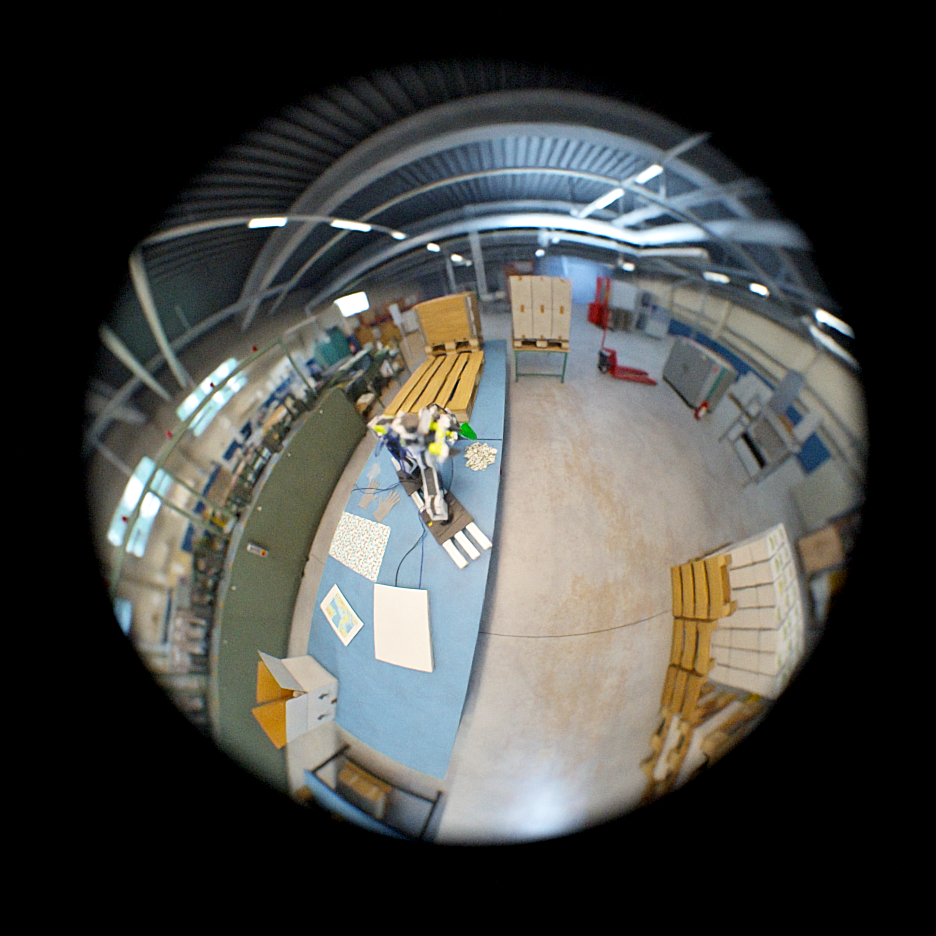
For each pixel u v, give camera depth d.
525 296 1.595
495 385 1.664
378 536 0.883
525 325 1.913
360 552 0.820
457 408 1.279
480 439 1.254
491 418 1.363
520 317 1.837
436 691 0.298
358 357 2.615
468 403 1.328
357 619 0.542
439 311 1.777
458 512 0.873
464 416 1.320
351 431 2.110
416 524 0.914
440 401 1.379
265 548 0.747
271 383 3.814
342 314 4.206
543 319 1.788
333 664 0.307
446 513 0.794
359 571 0.742
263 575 0.615
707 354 0.992
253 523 0.692
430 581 0.704
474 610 0.593
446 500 0.927
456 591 0.662
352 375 2.035
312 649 0.333
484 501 0.949
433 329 1.989
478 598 0.629
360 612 0.579
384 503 1.023
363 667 0.346
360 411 2.332
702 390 1.302
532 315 1.804
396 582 0.705
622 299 3.652
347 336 4.924
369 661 0.381
